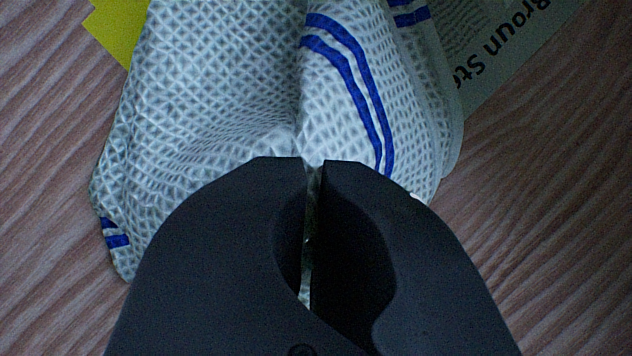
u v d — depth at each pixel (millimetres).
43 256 230
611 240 239
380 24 188
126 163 191
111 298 235
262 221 90
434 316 70
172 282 72
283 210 98
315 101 149
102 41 214
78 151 222
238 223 89
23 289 232
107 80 218
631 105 228
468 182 232
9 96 217
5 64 215
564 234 238
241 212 93
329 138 148
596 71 225
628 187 235
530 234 237
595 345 248
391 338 66
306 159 142
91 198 209
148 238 181
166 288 71
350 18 174
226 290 71
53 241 229
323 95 152
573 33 222
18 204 225
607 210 237
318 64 160
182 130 190
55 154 222
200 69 198
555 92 226
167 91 193
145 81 194
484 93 223
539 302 243
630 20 222
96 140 222
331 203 115
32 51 214
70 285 233
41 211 226
